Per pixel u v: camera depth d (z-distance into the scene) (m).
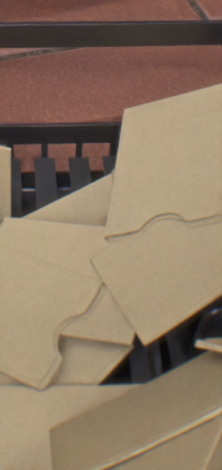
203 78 0.554
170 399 0.263
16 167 0.439
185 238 0.329
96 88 0.543
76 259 0.350
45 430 0.289
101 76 0.554
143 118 0.401
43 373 0.303
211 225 0.328
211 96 0.387
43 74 0.554
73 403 0.301
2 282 0.349
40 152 0.491
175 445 0.230
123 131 0.401
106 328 0.316
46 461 0.277
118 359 0.323
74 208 0.408
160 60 0.570
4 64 0.562
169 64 0.566
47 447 0.282
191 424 0.235
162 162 0.368
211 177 0.344
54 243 0.362
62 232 0.365
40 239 0.366
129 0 0.632
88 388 0.307
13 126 0.429
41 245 0.363
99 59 0.569
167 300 0.306
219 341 0.273
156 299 0.309
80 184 0.429
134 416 0.263
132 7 0.624
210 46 0.585
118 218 0.353
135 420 0.259
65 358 0.325
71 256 0.352
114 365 0.321
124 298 0.318
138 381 0.326
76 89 0.542
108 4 0.627
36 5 0.623
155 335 0.295
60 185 0.448
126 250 0.339
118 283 0.326
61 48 0.583
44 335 0.319
